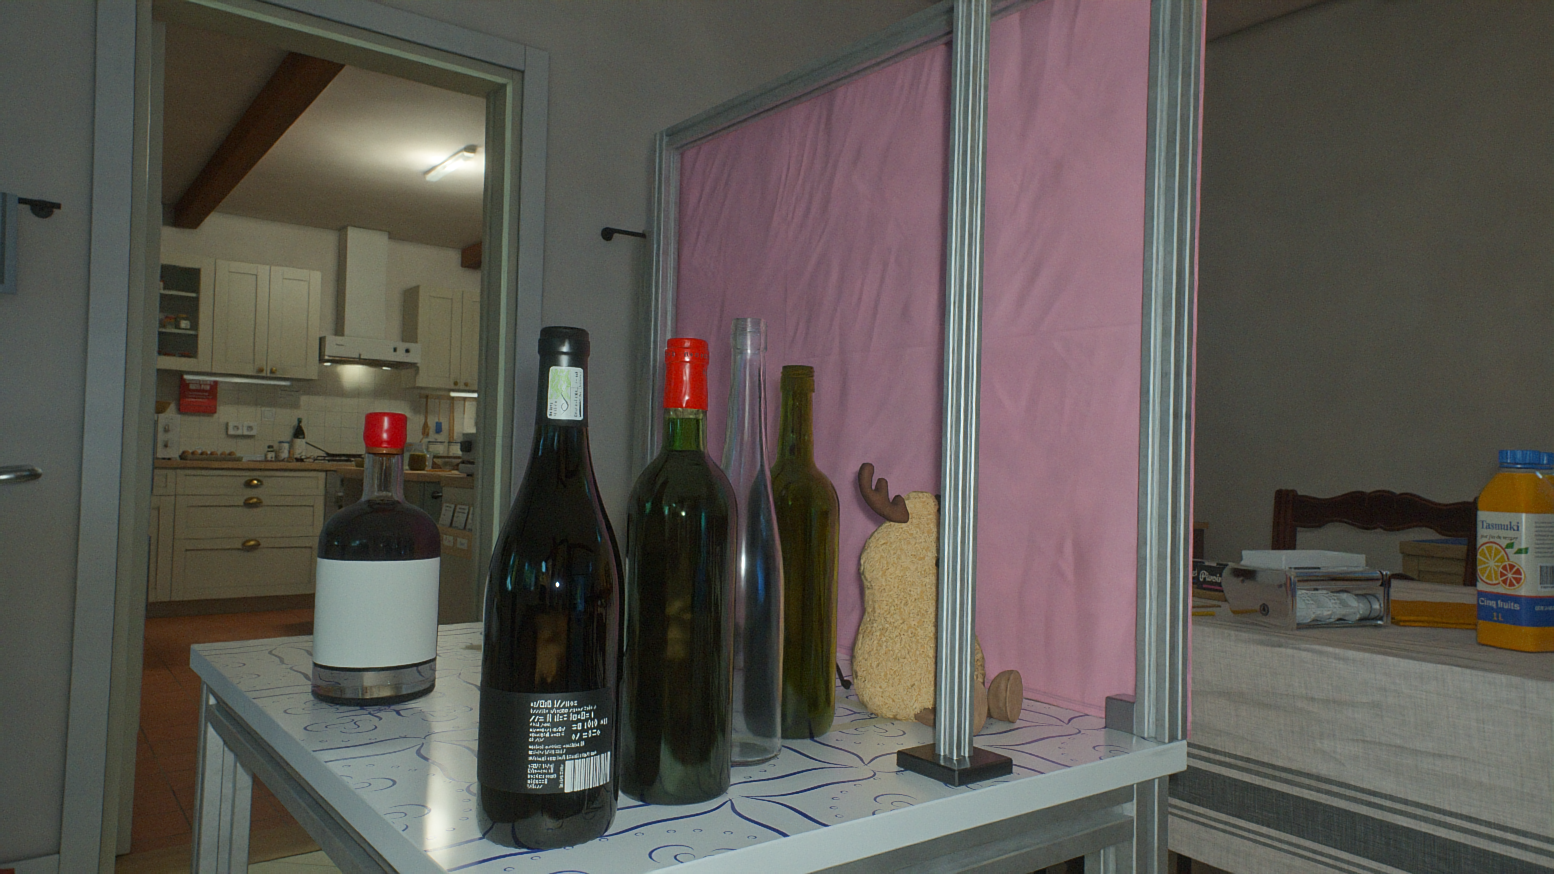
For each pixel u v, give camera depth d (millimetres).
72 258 2303
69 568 2298
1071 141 988
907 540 909
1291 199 3924
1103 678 937
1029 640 1008
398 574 908
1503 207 3382
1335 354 3773
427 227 6979
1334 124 3812
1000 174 1055
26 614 2255
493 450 2914
